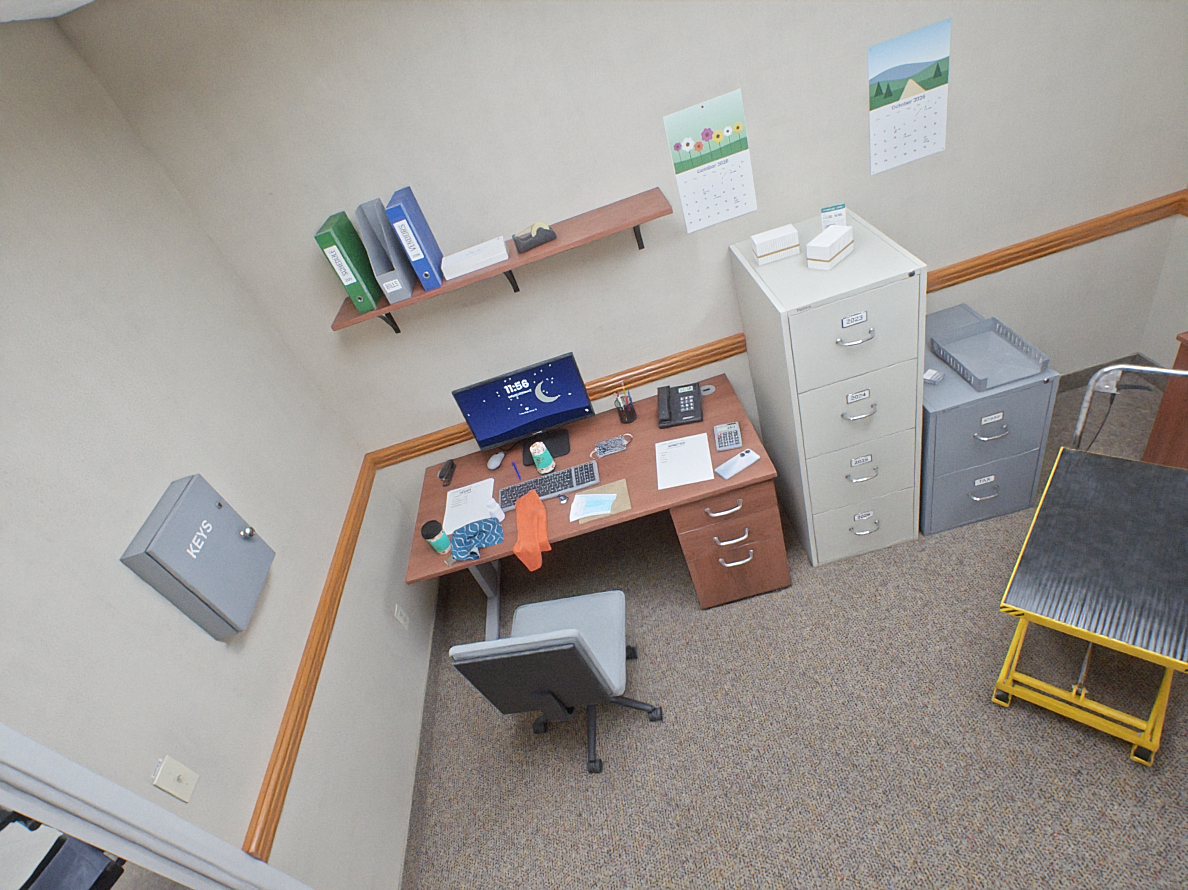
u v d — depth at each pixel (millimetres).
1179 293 2711
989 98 2255
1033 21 2119
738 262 2395
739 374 2883
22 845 2991
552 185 2293
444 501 2769
